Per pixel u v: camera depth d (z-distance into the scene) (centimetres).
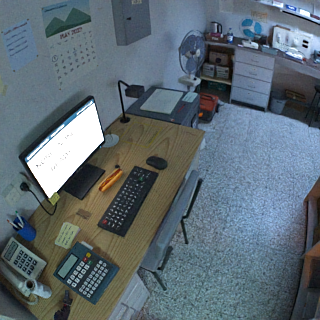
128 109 144.7
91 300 59.7
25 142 77.4
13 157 73.0
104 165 108.8
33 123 78.9
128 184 96.4
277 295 112.5
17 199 74.6
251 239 149.4
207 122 256.0
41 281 65.6
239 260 138.7
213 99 255.6
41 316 54.5
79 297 62.5
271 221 157.9
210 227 161.2
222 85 307.3
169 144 116.9
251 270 131.4
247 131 241.0
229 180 192.5
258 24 198.9
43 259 72.8
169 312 116.2
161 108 140.2
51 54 74.4
